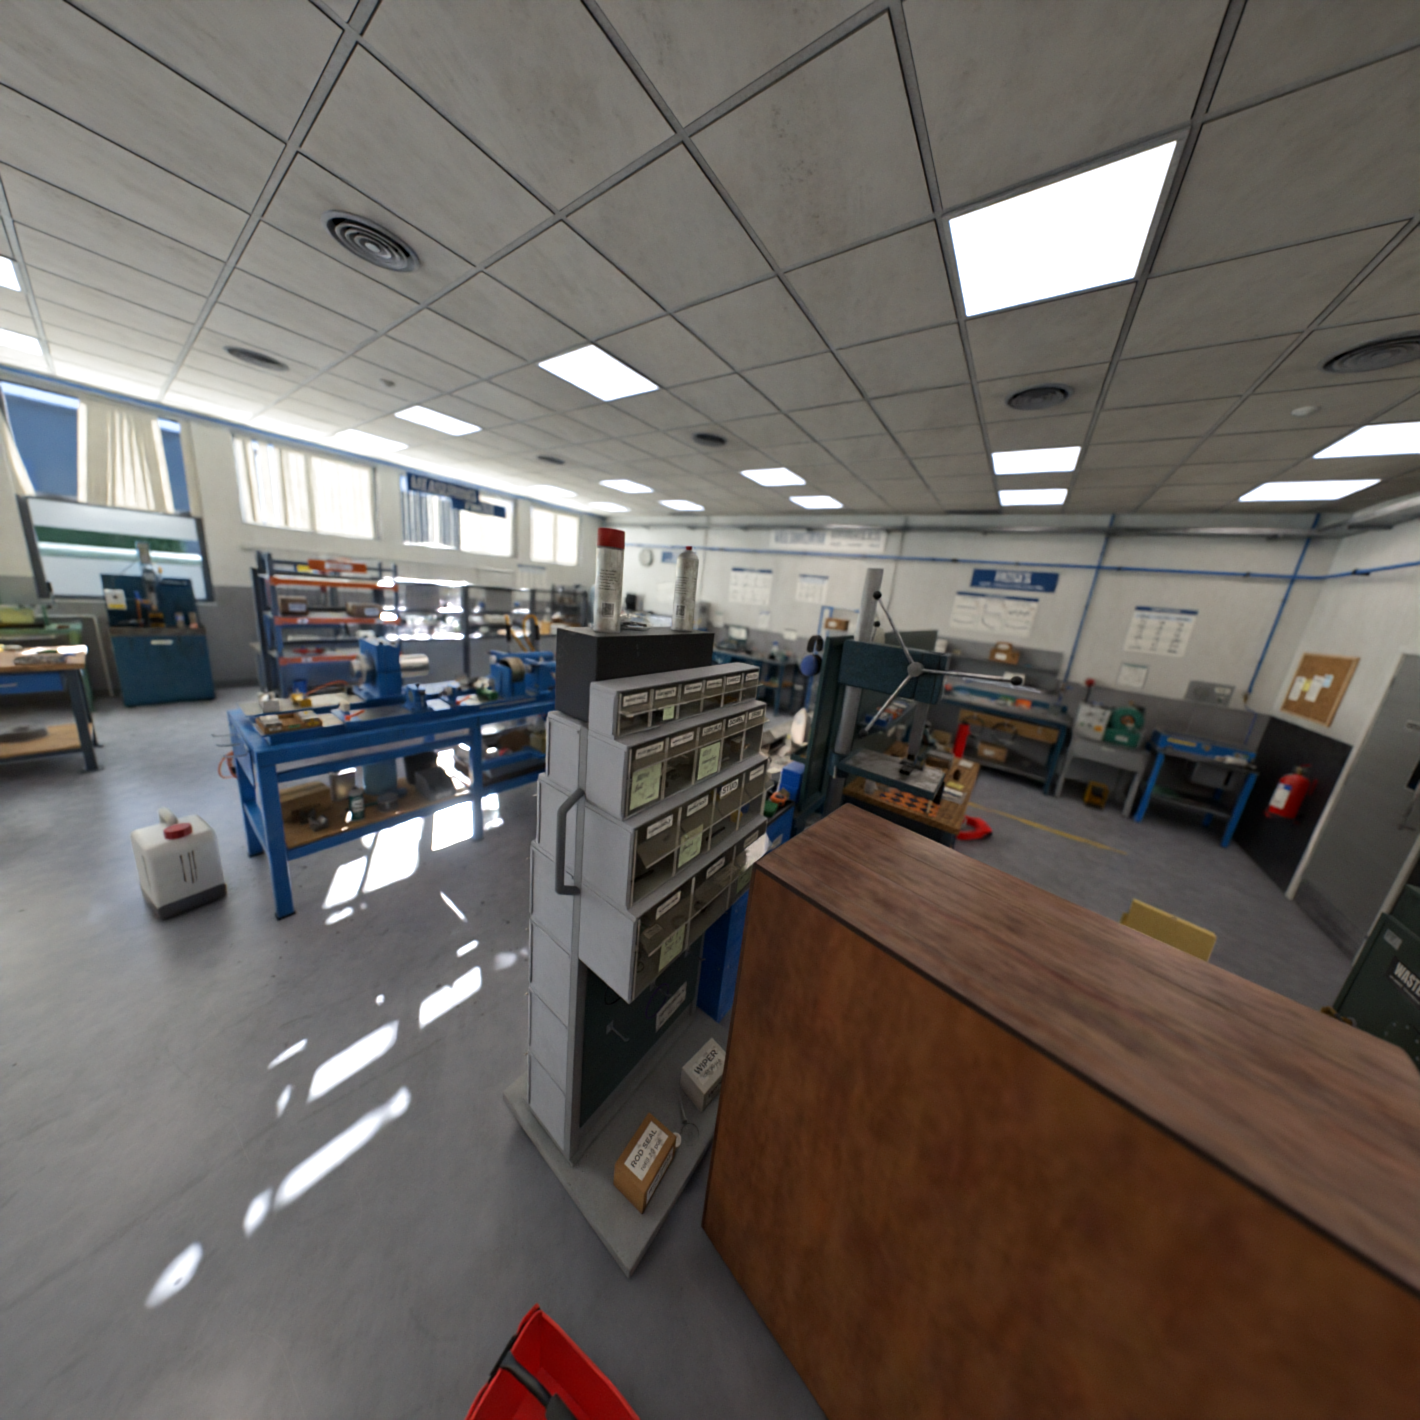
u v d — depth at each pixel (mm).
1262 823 3917
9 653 3162
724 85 1106
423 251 1833
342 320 2467
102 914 2100
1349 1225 470
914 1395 827
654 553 8687
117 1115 1396
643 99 1159
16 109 1392
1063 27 928
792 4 941
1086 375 2190
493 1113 1508
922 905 906
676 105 1165
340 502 5888
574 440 4220
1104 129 1108
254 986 1843
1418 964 1749
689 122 1204
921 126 1152
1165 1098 579
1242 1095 594
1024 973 760
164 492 4713
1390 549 3290
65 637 4387
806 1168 963
